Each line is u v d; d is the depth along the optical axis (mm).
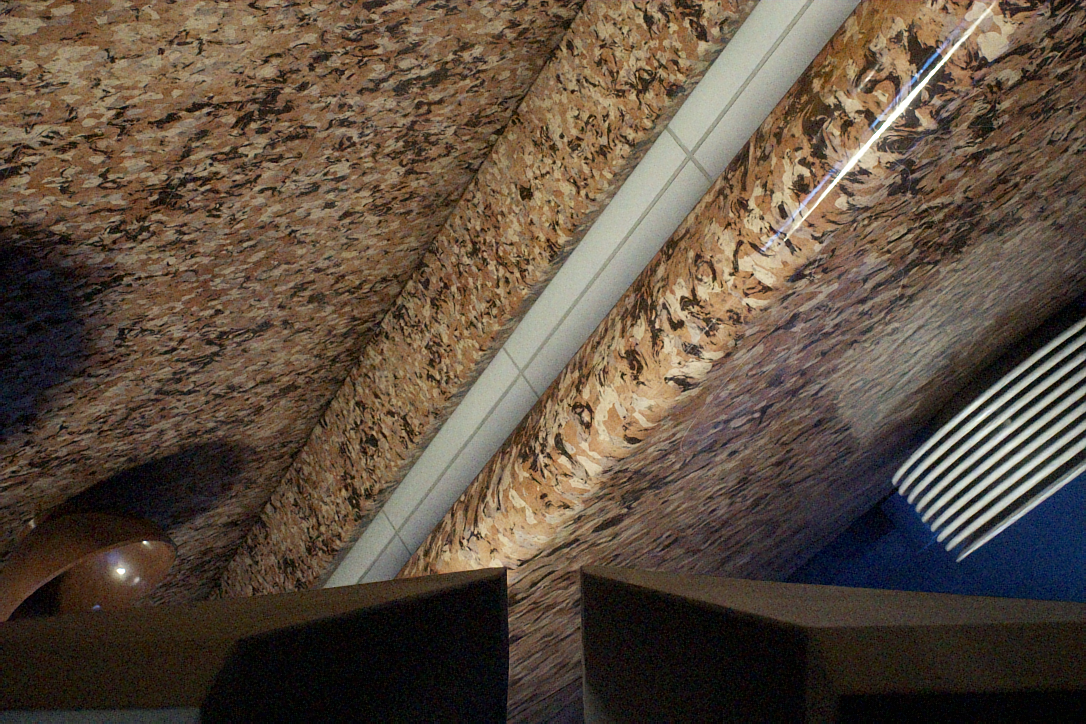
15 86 491
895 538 4738
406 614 79
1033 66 288
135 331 685
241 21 537
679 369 334
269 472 956
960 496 701
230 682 51
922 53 270
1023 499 673
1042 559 4353
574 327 765
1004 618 55
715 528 585
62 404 701
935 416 752
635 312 346
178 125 568
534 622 498
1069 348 655
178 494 890
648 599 84
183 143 580
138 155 568
